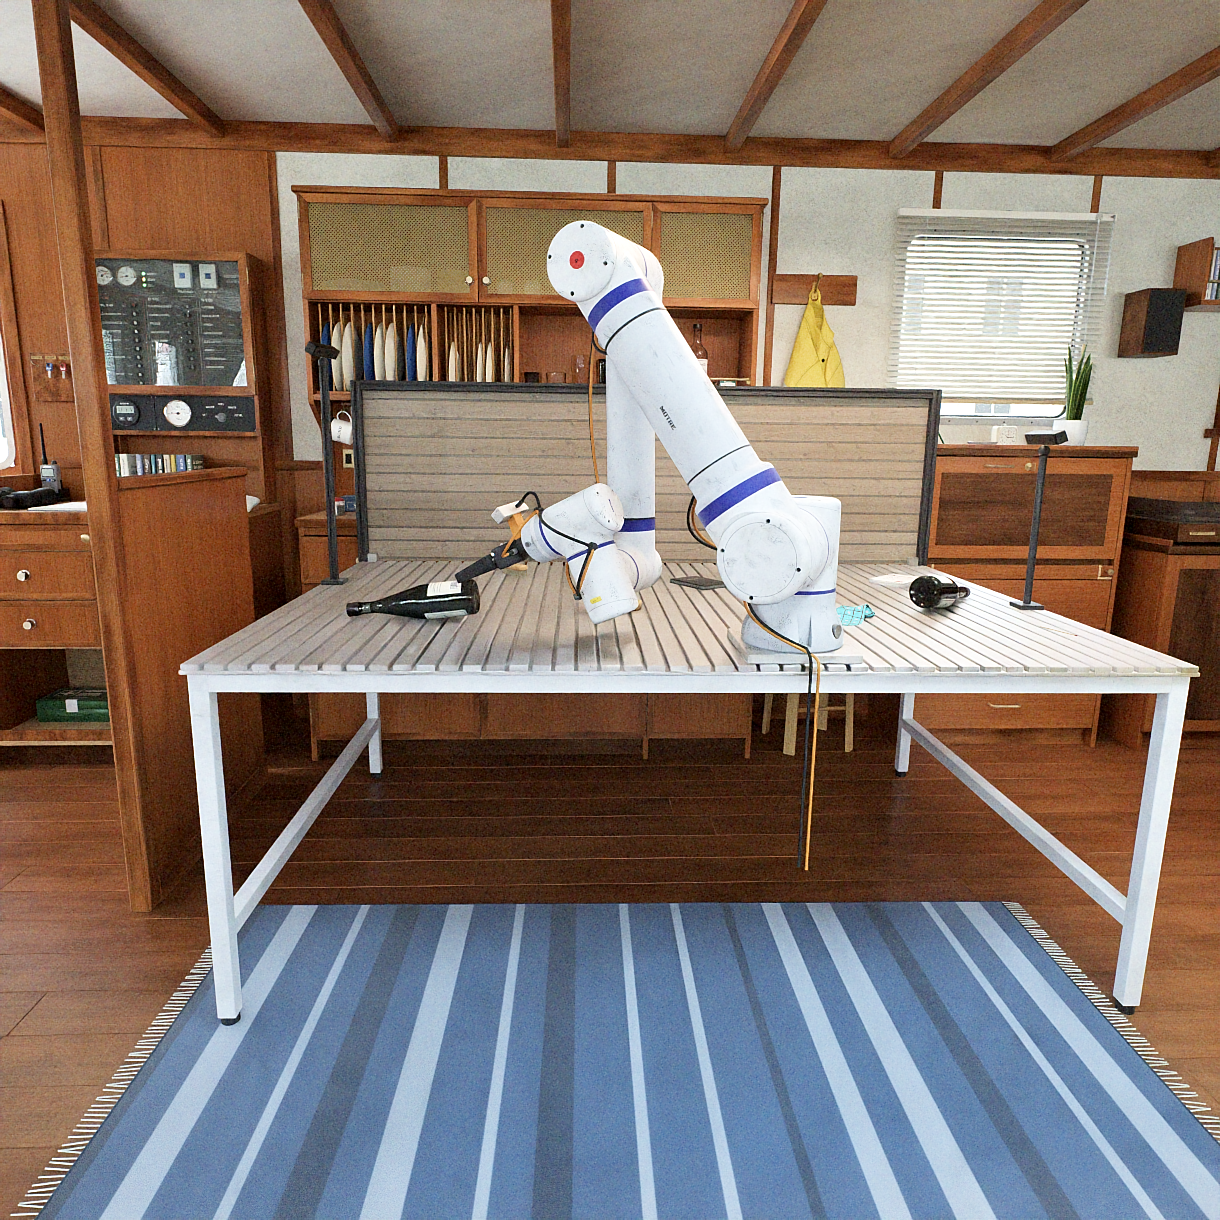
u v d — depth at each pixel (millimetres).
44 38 1680
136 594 1997
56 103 1704
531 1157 1372
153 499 2077
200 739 1549
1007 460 3031
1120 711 3332
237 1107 1466
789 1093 1514
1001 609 2105
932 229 3203
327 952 1908
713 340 3224
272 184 3060
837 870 2310
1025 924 2060
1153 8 2150
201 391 3038
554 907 2102
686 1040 1644
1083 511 3080
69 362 3124
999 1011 1739
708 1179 1336
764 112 2866
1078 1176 1350
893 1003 1760
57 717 3070
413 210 3032
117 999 1746
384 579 2423
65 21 1699
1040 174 3186
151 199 3055
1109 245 3203
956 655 1644
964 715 3218
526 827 2540
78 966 1853
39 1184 1312
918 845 2459
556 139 2984
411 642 1691
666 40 2357
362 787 2812
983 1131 1436
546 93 2732
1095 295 3253
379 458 2719
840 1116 1464
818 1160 1374
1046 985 1825
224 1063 1568
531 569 2641
